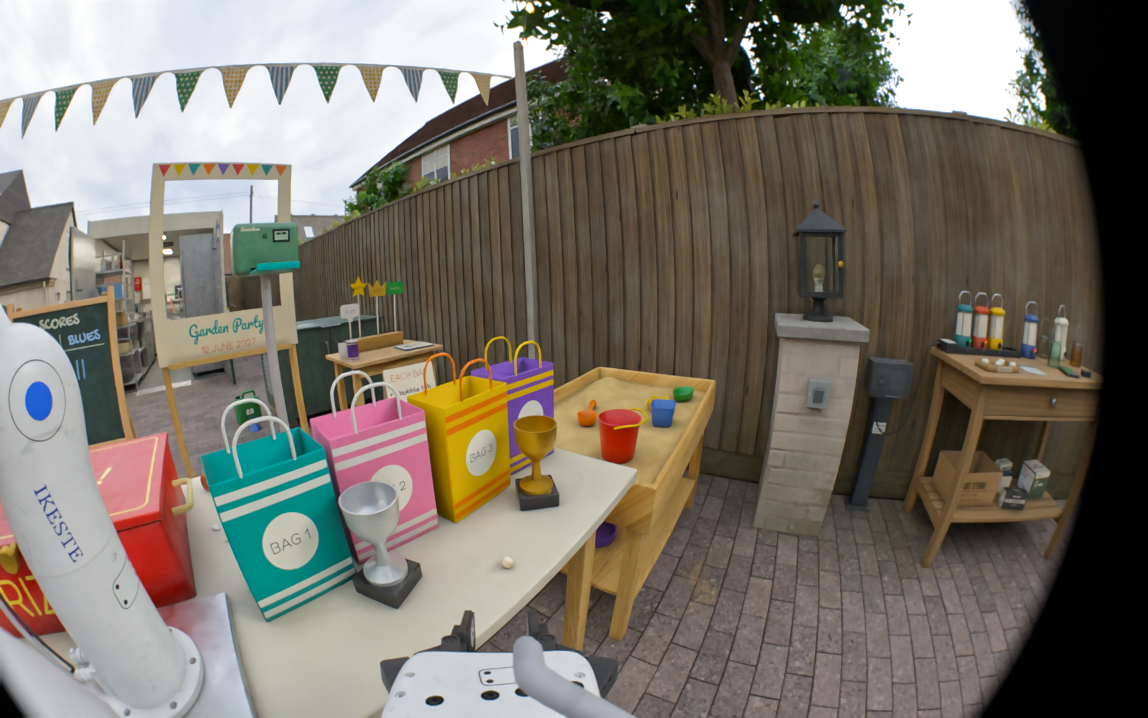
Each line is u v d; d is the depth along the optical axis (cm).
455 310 286.8
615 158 183.2
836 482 117.4
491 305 259.9
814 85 576.1
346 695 19.2
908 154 77.8
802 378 103.8
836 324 96.3
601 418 98.8
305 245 524.4
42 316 63.0
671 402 115.2
